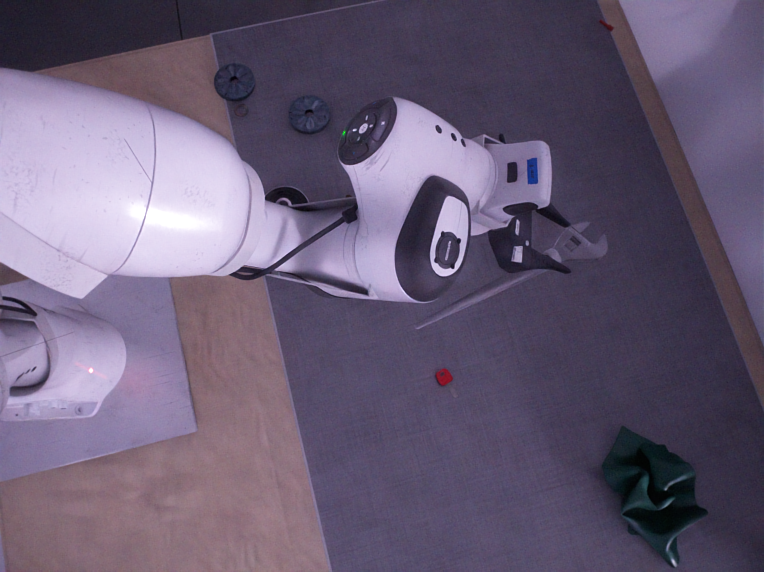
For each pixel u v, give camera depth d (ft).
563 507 2.948
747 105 2.896
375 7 3.630
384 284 1.624
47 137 0.908
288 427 2.997
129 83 3.441
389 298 1.694
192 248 1.119
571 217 3.336
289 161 3.352
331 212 1.817
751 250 3.115
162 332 3.043
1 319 2.241
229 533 2.862
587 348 3.153
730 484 3.006
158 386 2.975
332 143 3.390
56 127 0.919
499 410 3.055
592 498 2.964
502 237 2.040
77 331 2.616
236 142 3.369
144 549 2.828
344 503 2.914
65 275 1.037
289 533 2.873
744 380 3.143
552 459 3.004
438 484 2.953
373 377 3.072
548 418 3.054
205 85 3.456
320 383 3.054
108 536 2.836
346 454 2.972
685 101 3.342
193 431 2.930
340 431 2.998
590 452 3.020
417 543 2.881
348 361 3.087
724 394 3.121
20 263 0.964
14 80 0.919
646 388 3.113
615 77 3.575
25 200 0.908
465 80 3.527
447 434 3.015
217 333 3.100
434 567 2.857
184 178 1.059
